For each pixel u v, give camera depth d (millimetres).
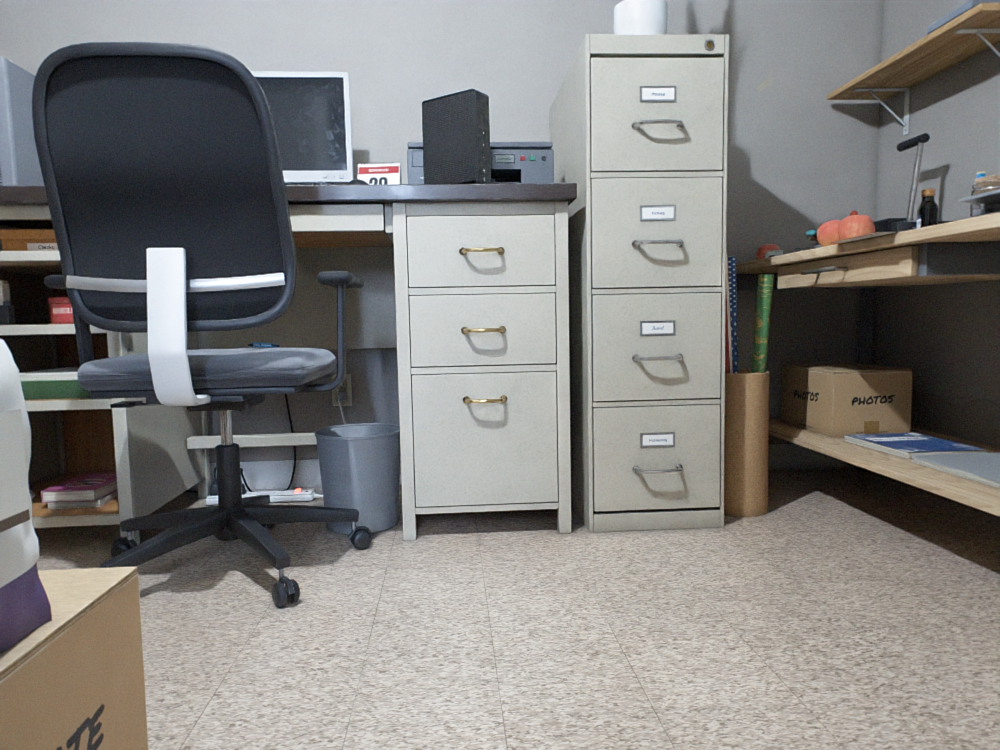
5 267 1961
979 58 2089
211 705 1102
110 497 1995
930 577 1569
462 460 1891
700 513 1950
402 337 1851
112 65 1284
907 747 964
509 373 1879
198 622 1407
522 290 1865
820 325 2619
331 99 2131
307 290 2379
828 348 2629
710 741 982
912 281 1869
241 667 1220
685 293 1891
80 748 722
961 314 2181
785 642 1271
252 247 1426
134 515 1854
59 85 1297
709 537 1873
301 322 2386
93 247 1406
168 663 1241
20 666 629
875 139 2572
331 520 1792
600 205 1853
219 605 1489
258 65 2402
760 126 2539
